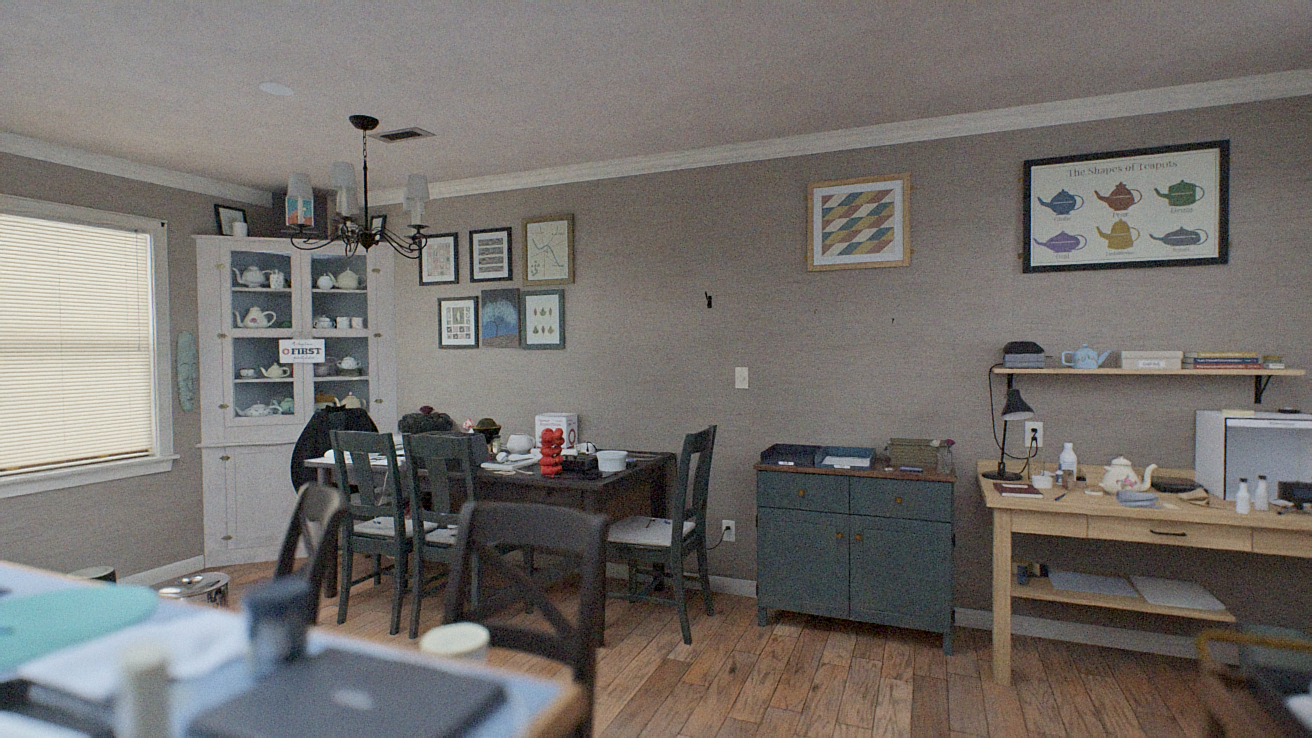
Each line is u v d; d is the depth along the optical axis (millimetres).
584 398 3996
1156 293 2893
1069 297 3019
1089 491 2710
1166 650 2904
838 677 2733
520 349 4162
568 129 3292
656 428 3821
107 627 1074
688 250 3716
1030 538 3106
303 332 4353
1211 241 2805
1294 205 2707
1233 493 2648
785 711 2482
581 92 2816
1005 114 3063
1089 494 2659
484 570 4092
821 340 3449
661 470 3669
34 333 3412
